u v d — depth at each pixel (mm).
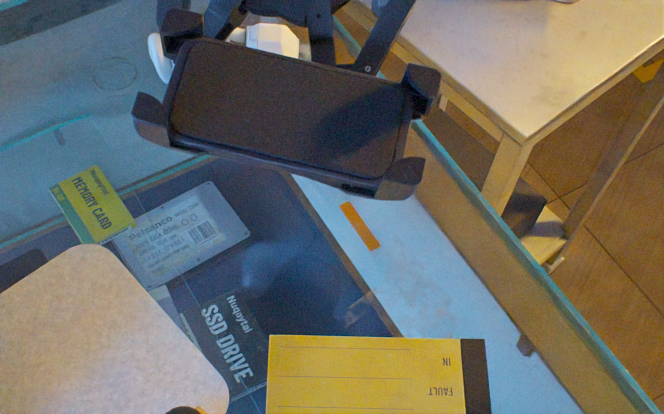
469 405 544
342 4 428
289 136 378
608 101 1908
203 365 564
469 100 839
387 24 411
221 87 382
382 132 383
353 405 543
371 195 385
